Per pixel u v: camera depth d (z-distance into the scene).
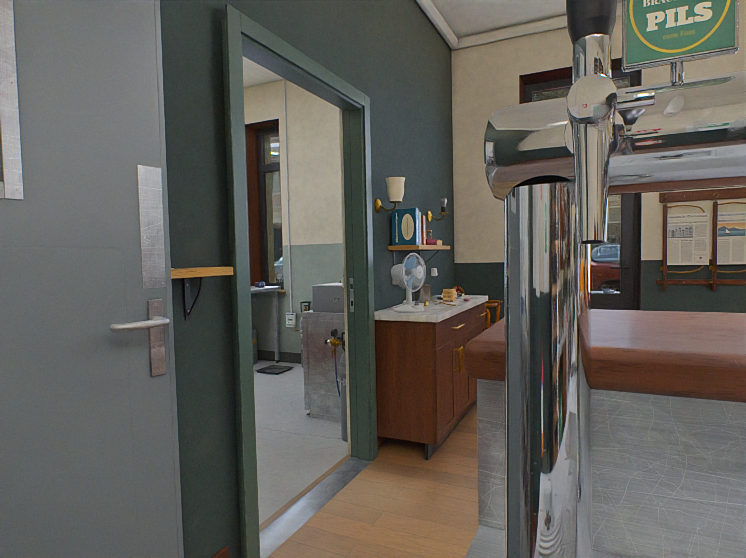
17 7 0.991
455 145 4.540
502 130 0.356
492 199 4.417
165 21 1.549
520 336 0.366
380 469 2.700
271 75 5.215
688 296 3.794
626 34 0.333
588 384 0.363
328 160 5.146
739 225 3.587
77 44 1.089
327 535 2.070
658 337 0.463
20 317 0.999
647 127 0.314
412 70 3.580
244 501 1.806
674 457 0.451
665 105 0.311
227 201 1.808
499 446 0.523
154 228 1.250
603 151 0.253
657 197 3.849
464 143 4.502
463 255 4.564
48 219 1.043
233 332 1.833
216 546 1.755
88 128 1.111
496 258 4.431
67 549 1.077
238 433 1.849
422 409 2.801
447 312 2.877
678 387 0.394
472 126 4.461
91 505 1.121
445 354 2.933
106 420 1.149
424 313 2.819
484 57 4.379
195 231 1.666
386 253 3.147
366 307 2.766
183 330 1.618
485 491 0.532
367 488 2.482
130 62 1.193
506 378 0.386
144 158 1.226
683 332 0.487
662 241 3.851
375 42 2.993
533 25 4.099
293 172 5.348
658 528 0.460
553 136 0.339
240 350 1.780
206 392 1.712
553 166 0.344
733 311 3.671
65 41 1.068
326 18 2.459
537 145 0.344
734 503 0.433
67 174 1.074
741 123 0.292
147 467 1.239
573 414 0.355
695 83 0.312
